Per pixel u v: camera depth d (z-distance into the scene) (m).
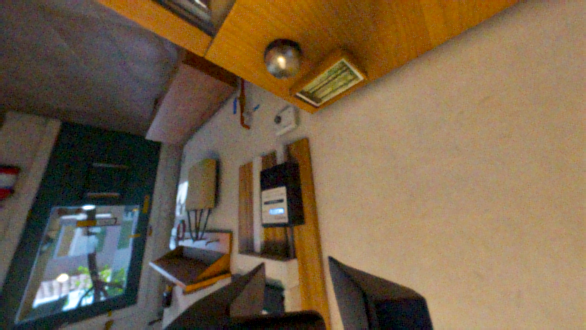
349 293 0.092
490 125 0.334
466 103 0.363
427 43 0.387
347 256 0.482
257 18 0.309
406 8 0.314
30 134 1.868
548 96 0.293
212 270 0.824
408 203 0.405
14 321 1.549
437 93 0.401
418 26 0.348
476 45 0.367
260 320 0.063
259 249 0.685
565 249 0.260
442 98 0.393
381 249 0.428
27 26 1.105
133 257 2.160
